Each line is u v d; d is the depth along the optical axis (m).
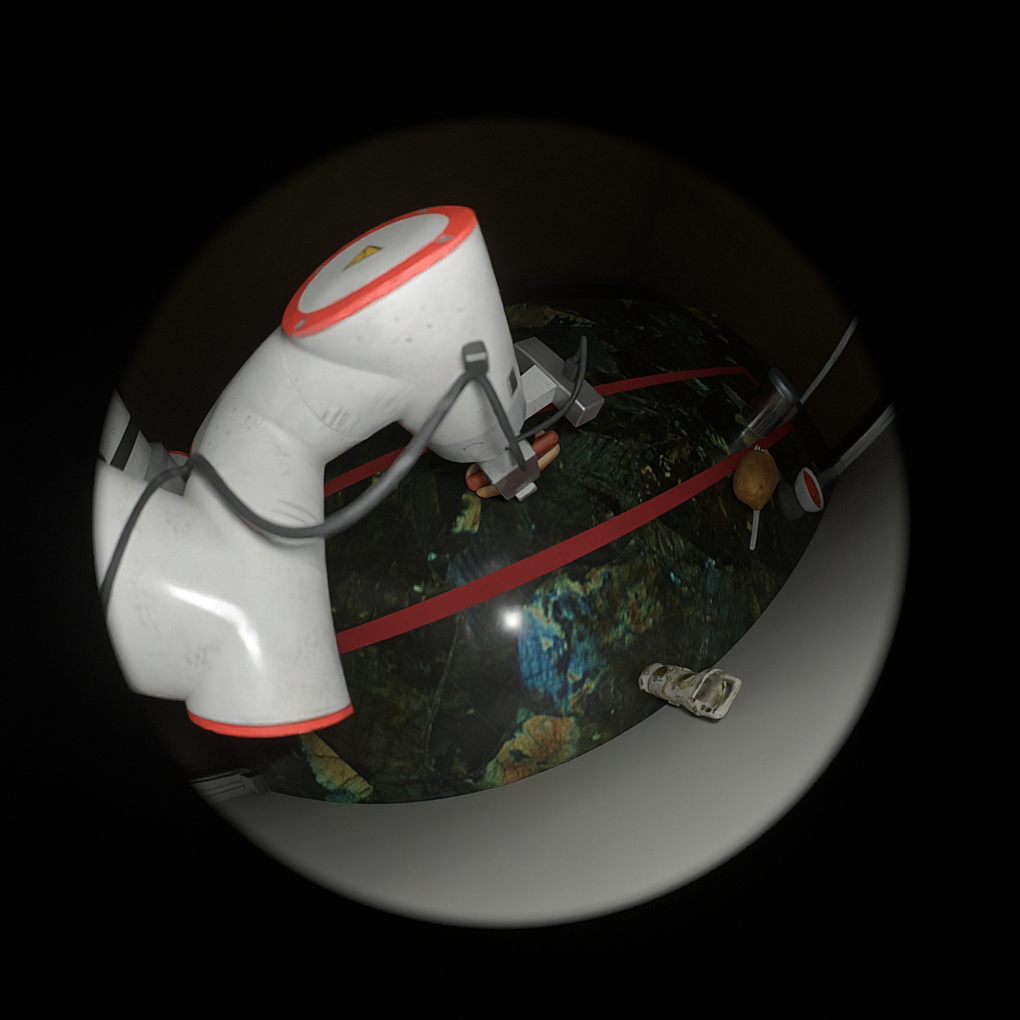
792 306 0.686
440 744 0.228
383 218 0.895
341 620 0.279
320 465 0.113
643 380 0.424
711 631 0.265
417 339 0.071
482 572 0.302
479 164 0.635
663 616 0.277
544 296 1.867
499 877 0.058
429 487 0.342
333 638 0.088
